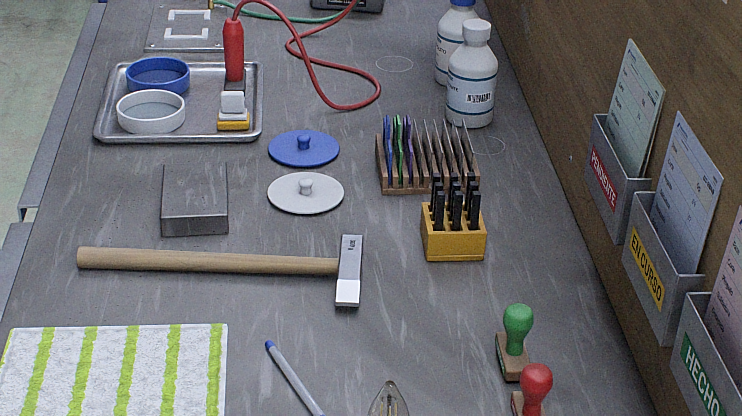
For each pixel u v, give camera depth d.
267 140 1.321
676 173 0.871
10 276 1.117
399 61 1.520
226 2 1.636
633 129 0.963
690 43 0.847
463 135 1.275
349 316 1.041
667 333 0.851
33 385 0.941
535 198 1.229
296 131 1.329
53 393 0.933
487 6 1.686
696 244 0.828
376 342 1.010
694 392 0.790
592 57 1.117
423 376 0.972
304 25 1.614
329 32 1.596
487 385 0.965
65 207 1.184
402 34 1.598
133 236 1.142
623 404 0.950
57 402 0.924
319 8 1.665
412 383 0.964
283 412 0.929
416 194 1.229
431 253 1.114
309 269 1.081
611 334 1.030
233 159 1.281
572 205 1.203
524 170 1.280
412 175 1.224
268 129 1.345
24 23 3.789
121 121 1.318
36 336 0.996
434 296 1.071
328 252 1.128
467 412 0.936
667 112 0.900
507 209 1.208
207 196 1.165
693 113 0.843
